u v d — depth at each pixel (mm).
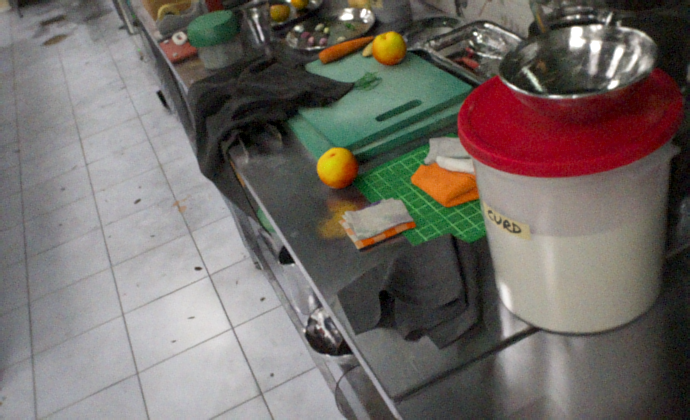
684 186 1082
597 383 854
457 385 900
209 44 1854
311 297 2128
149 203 3225
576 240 827
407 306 1012
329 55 1677
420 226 1171
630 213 835
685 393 816
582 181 904
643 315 920
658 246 883
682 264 975
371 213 1218
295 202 1317
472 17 1795
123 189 3386
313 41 1887
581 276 859
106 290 2770
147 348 2447
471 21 1809
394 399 909
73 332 2610
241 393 2183
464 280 1025
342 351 2022
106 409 2261
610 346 893
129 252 2945
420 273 1054
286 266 2073
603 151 755
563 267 857
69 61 5072
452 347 951
